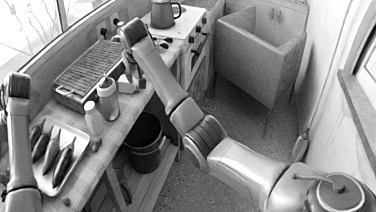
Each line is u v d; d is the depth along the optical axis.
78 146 0.679
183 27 1.339
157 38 1.174
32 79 0.742
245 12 1.984
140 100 0.844
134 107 0.816
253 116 2.062
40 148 0.622
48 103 0.841
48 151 0.603
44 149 0.635
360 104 0.809
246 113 2.092
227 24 1.727
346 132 0.895
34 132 0.665
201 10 1.567
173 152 1.581
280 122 1.998
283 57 1.415
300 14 2.029
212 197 1.501
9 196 0.288
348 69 1.012
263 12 2.221
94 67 0.861
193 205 1.463
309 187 0.250
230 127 1.968
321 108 1.356
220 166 0.405
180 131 0.512
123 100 0.845
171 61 1.059
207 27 1.831
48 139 0.662
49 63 0.824
